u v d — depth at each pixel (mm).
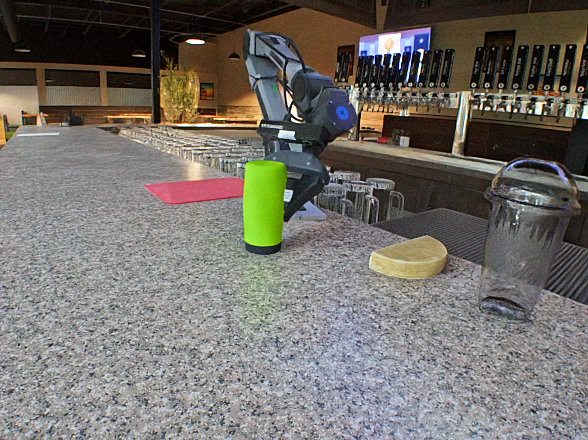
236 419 239
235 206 786
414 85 2615
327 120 541
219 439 221
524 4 2764
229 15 12634
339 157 2984
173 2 11036
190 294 404
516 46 5447
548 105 1925
